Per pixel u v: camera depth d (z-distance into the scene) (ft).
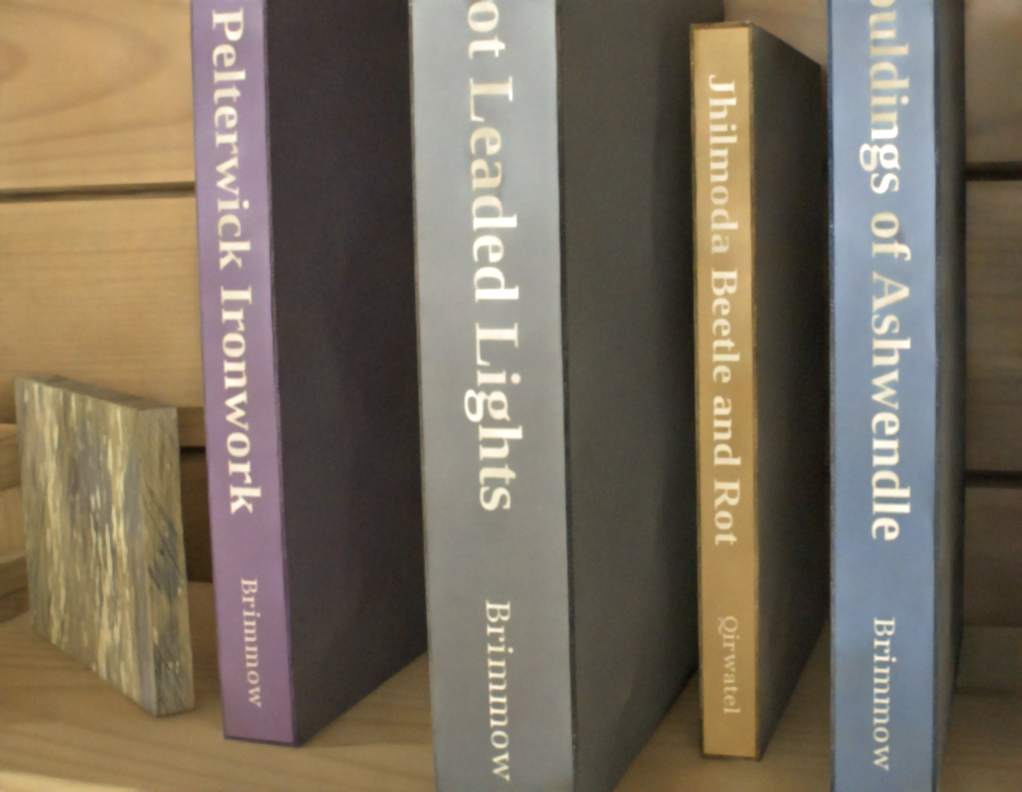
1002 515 1.786
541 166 1.164
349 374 1.534
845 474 1.226
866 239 1.204
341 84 1.509
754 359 1.337
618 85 1.315
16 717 1.498
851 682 1.240
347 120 1.524
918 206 1.191
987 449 1.784
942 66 1.216
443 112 1.181
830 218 1.211
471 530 1.207
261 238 1.376
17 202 2.101
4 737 1.438
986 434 1.783
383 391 1.617
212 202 1.386
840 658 1.241
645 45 1.407
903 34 1.181
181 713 1.518
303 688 1.431
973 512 1.795
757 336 1.337
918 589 1.219
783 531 1.490
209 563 2.069
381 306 1.611
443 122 1.181
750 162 1.322
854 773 1.247
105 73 2.041
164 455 1.493
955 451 1.478
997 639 1.739
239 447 1.403
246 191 1.376
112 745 1.422
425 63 1.181
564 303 1.171
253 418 1.396
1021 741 1.406
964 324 1.687
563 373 1.176
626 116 1.342
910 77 1.183
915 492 1.212
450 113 1.179
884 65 1.187
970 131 1.755
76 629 1.677
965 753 1.381
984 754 1.376
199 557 2.072
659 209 1.465
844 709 1.244
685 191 1.577
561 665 1.199
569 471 1.183
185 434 2.059
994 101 1.744
